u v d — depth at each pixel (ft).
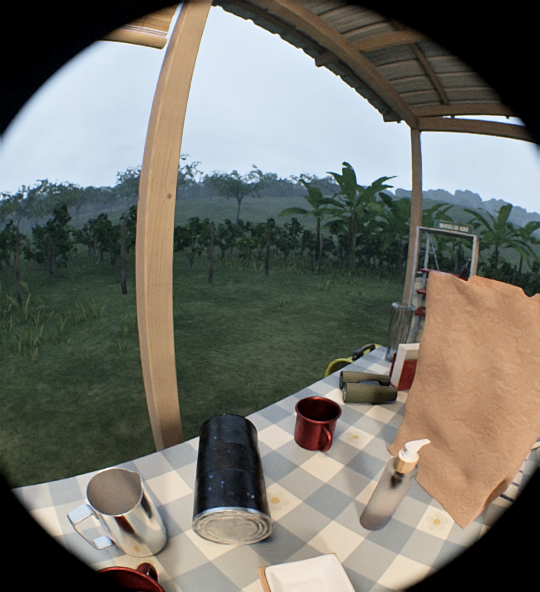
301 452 1.597
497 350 0.865
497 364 0.853
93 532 0.771
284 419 1.946
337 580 0.622
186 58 1.934
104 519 0.647
